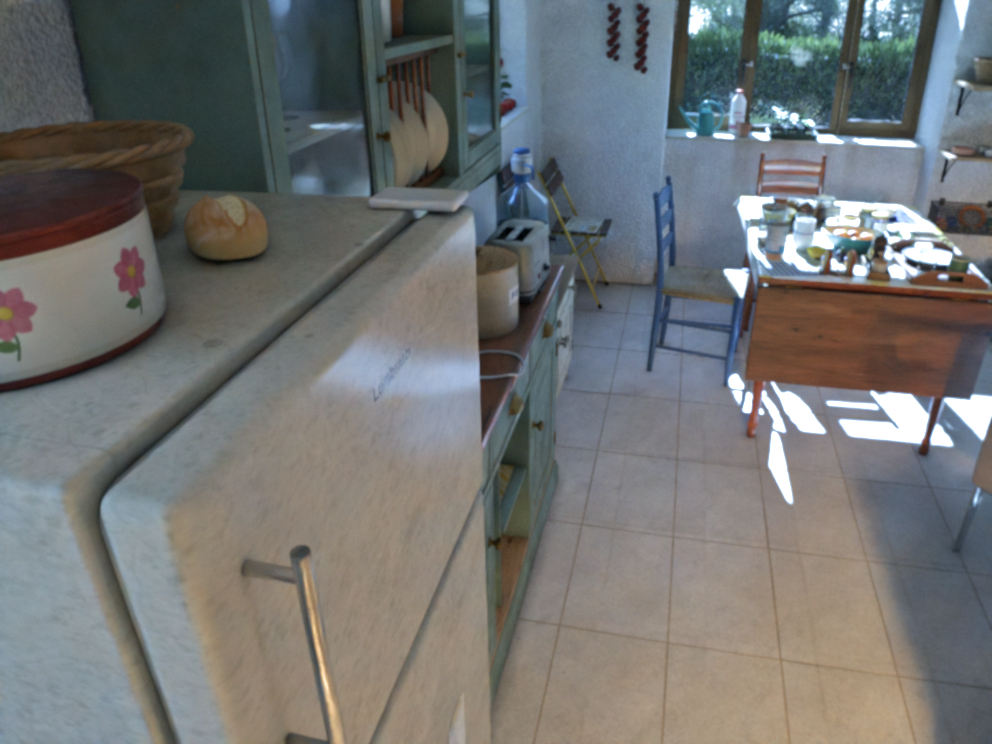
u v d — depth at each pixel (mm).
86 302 484
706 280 3695
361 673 643
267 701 478
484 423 1672
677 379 3717
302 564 418
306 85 1471
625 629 2285
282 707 500
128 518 376
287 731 510
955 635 2214
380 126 1441
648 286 4851
